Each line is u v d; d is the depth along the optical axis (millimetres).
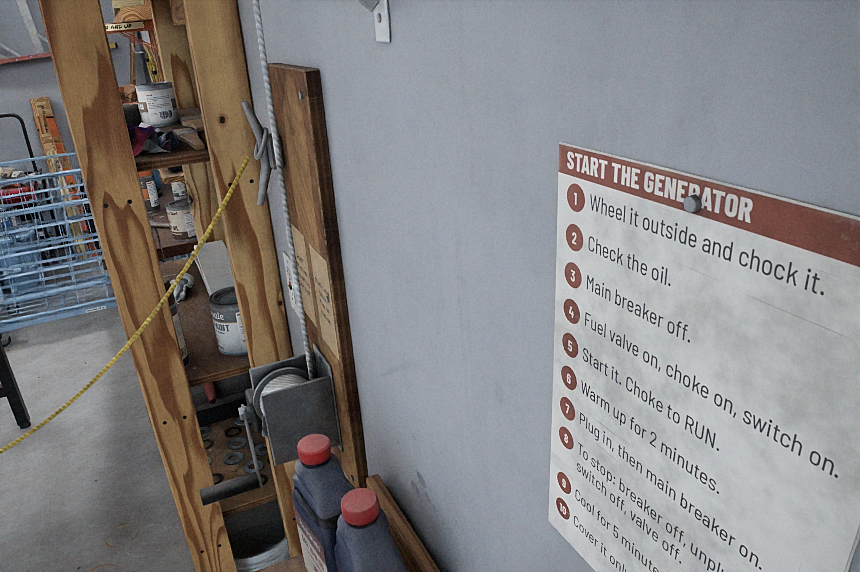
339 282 833
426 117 501
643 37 280
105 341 3480
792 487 257
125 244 1118
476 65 415
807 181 225
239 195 1179
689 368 298
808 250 228
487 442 536
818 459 243
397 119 555
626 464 360
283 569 832
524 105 376
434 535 733
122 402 2891
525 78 369
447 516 675
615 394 355
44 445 2607
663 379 316
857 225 209
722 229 262
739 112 244
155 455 2514
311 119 743
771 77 228
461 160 464
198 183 1938
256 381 983
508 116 395
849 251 214
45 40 4713
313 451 716
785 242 236
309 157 781
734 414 278
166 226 2305
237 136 1140
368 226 695
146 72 4793
